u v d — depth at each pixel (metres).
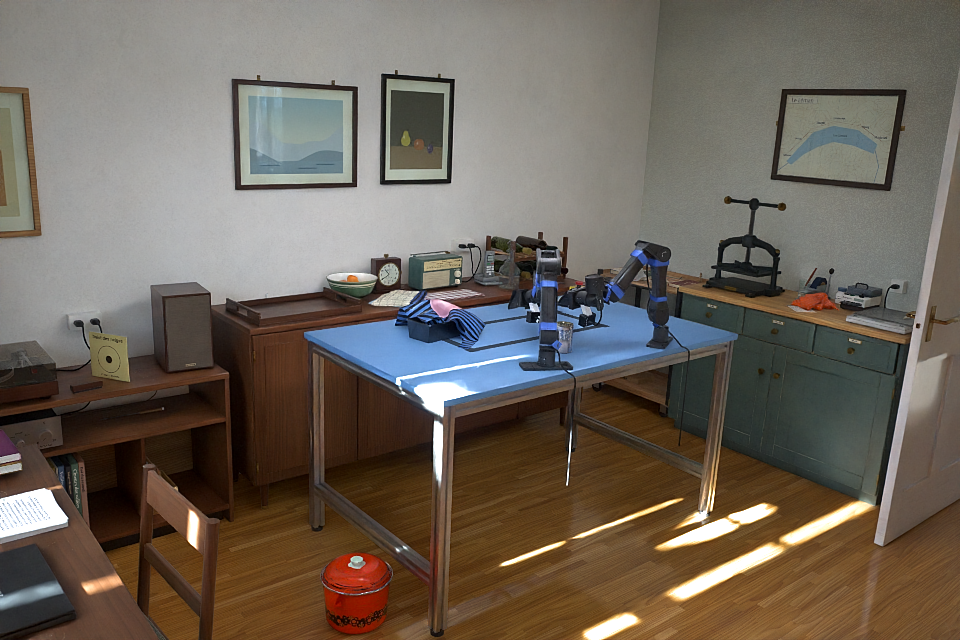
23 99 3.023
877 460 3.811
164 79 3.341
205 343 3.318
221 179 3.583
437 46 4.132
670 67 5.085
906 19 3.962
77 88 3.147
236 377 3.514
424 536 3.444
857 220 4.276
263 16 3.541
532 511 3.706
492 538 3.453
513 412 4.379
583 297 3.182
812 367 4.013
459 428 4.157
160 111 3.359
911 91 3.986
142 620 1.612
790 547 3.486
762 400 4.258
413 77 4.058
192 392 3.638
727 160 4.847
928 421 3.560
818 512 3.818
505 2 4.338
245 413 3.483
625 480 4.071
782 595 3.123
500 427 4.694
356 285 3.831
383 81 3.958
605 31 4.845
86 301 3.340
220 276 3.678
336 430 3.680
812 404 4.044
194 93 3.429
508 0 4.348
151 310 3.516
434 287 4.196
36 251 3.182
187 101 3.418
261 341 3.352
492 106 4.437
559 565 3.266
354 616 2.737
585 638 2.811
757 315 4.224
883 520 3.492
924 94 3.941
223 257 3.668
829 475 4.012
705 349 3.417
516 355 3.065
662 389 5.045
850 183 4.259
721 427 3.632
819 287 4.332
